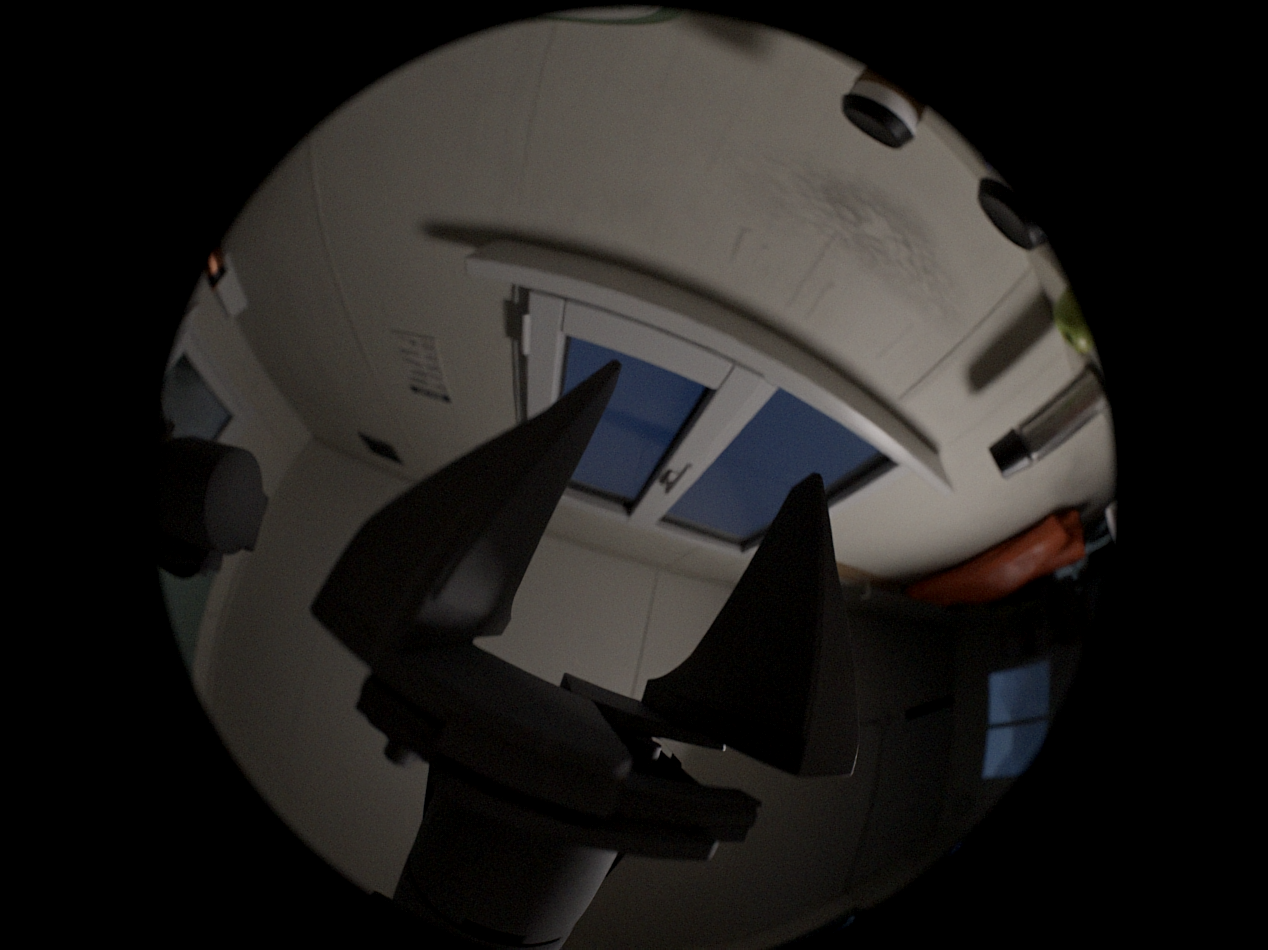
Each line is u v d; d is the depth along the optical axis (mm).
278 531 839
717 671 77
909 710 1242
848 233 217
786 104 113
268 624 637
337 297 387
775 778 971
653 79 119
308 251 269
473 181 233
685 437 574
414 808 552
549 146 199
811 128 128
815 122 120
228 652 432
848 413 346
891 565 906
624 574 1333
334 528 982
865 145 118
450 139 172
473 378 579
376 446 977
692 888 584
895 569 930
